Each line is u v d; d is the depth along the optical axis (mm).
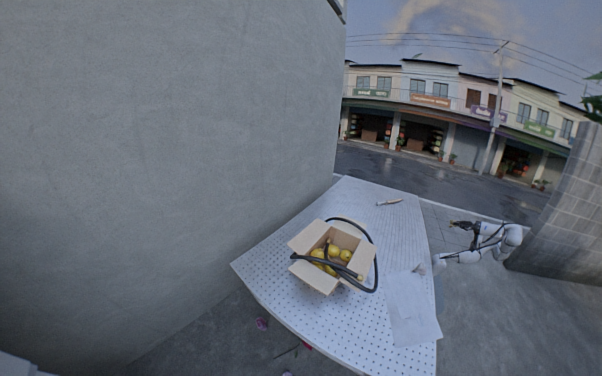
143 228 268
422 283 365
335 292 388
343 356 165
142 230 264
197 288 459
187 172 434
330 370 276
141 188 270
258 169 792
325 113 1318
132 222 233
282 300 341
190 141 424
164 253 334
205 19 284
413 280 390
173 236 381
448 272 801
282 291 377
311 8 705
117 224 182
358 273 367
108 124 150
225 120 542
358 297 361
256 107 669
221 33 366
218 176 572
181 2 182
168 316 263
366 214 907
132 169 238
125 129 201
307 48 840
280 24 578
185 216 437
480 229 347
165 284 306
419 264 431
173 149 367
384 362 130
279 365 289
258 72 604
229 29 383
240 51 476
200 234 505
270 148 838
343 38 1246
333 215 890
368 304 328
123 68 142
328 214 898
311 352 383
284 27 609
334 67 1244
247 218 780
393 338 193
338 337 223
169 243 361
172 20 196
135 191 250
